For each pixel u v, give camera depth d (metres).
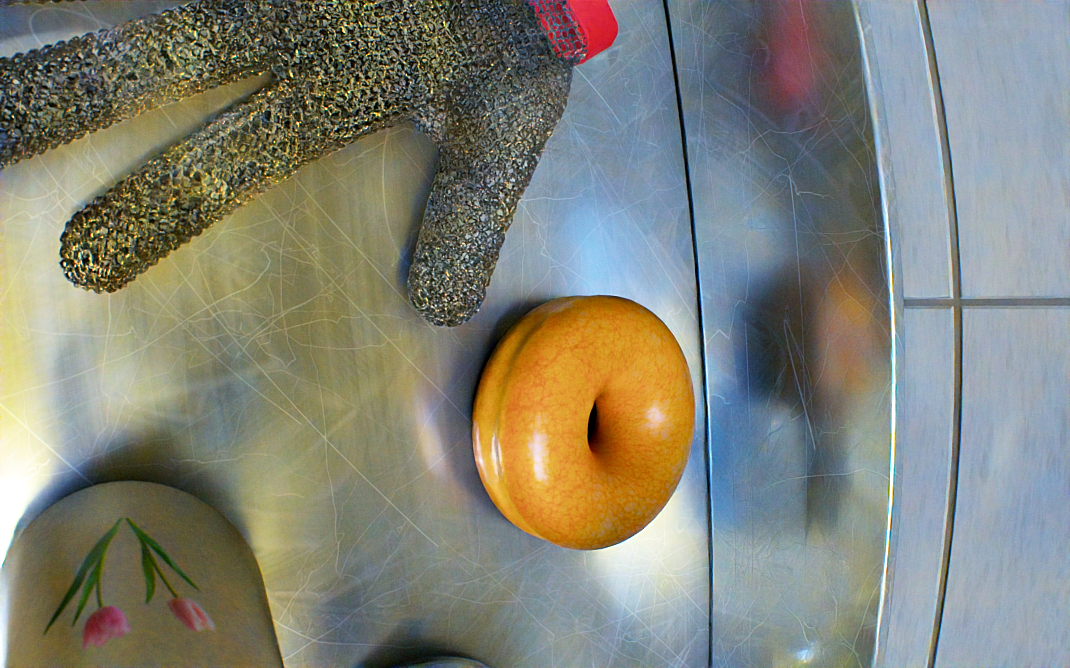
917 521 0.246
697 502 0.304
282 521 0.173
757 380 0.279
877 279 0.226
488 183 0.216
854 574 0.247
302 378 0.177
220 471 0.161
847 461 0.246
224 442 0.162
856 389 0.240
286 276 0.174
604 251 0.257
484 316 0.219
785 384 0.267
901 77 0.224
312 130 0.158
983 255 0.211
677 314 0.289
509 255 0.226
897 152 0.233
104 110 0.124
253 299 0.167
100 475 0.139
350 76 0.162
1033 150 0.188
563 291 0.243
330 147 0.170
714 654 0.317
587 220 0.251
